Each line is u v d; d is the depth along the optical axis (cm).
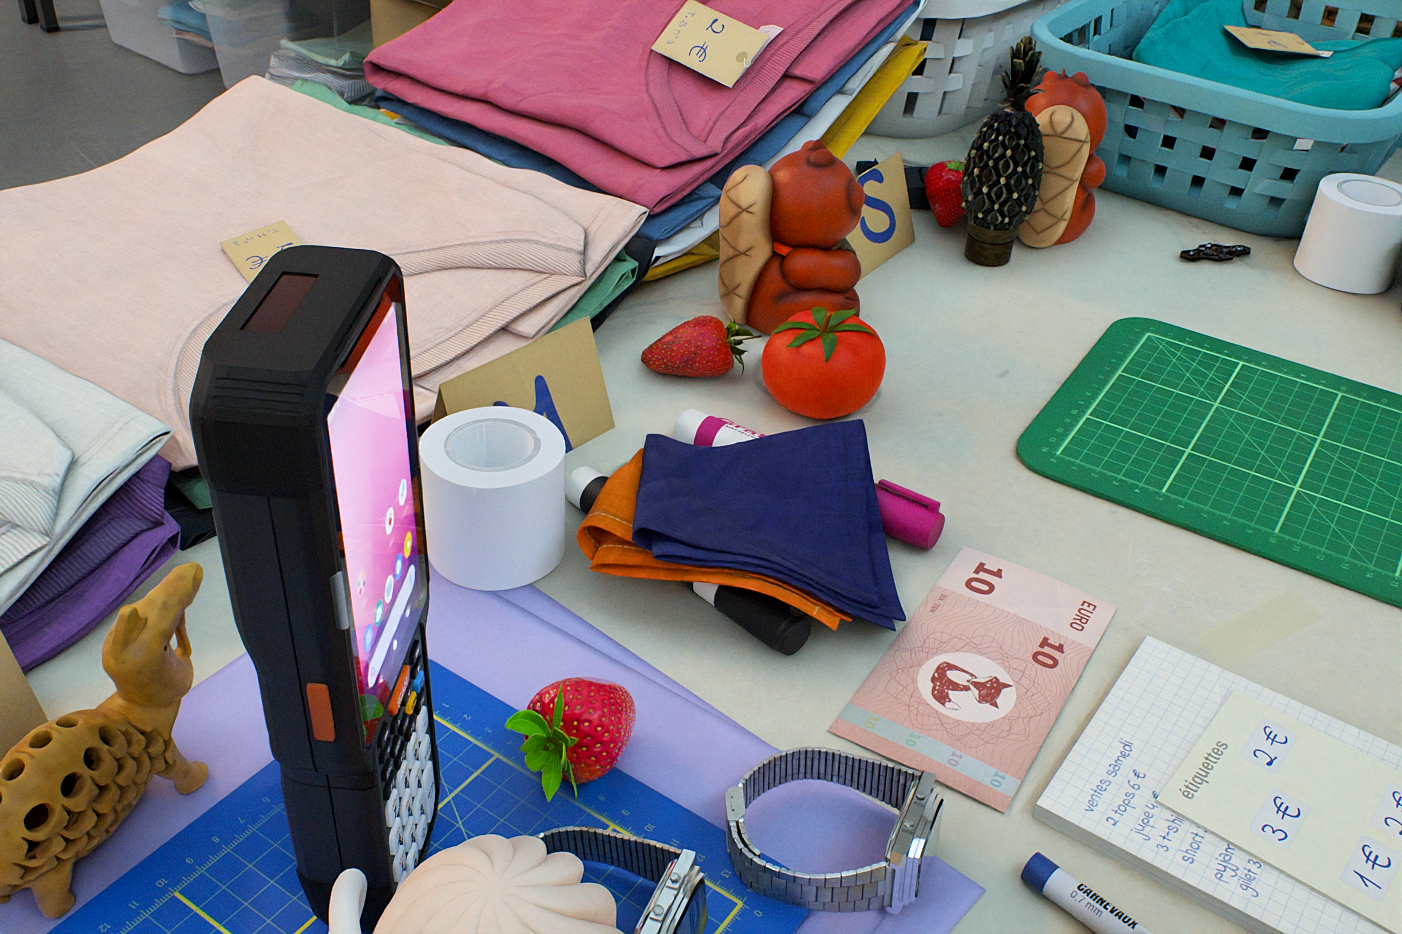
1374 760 47.3
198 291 65.4
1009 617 53.4
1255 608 55.0
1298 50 93.6
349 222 70.4
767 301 69.7
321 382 28.2
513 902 28.8
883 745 47.6
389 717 36.7
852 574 54.1
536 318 64.6
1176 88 80.8
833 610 51.1
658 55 82.7
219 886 41.2
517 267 66.6
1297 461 63.4
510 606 52.6
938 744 47.7
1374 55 89.5
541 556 53.5
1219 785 46.0
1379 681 51.8
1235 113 79.5
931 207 82.0
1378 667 52.5
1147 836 44.2
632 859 41.6
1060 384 68.5
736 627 52.4
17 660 48.1
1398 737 49.5
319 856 37.2
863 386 62.5
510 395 58.5
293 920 40.4
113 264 67.3
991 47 92.4
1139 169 86.3
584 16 86.4
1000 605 54.0
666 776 46.0
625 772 46.1
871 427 64.4
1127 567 56.7
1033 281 77.7
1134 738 47.8
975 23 89.2
